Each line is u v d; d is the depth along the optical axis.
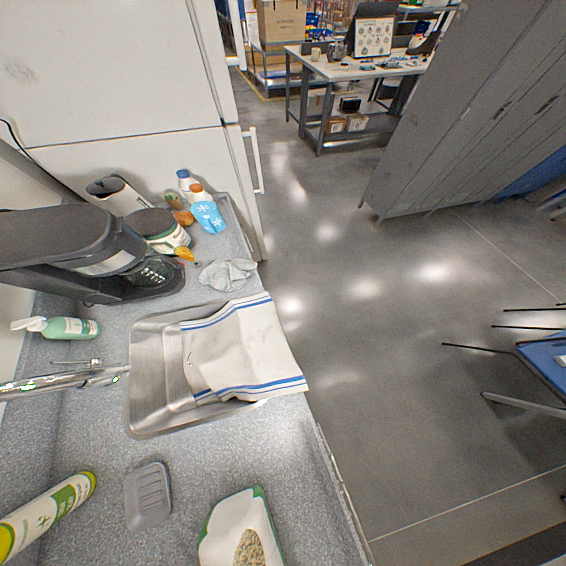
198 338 0.710
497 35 0.802
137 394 0.533
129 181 0.777
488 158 1.365
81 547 0.381
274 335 0.580
